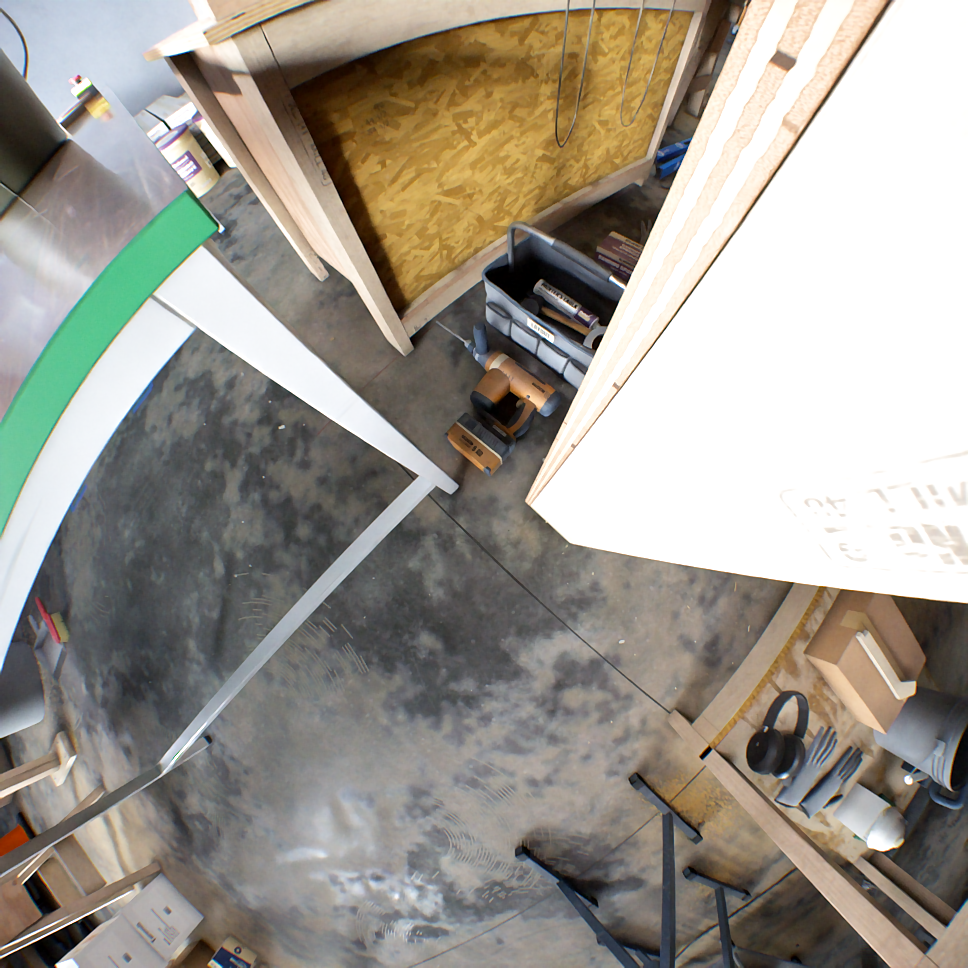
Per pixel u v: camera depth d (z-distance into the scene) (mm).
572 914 546
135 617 719
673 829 563
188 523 792
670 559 264
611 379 136
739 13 595
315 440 846
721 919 429
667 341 93
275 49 170
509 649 744
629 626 754
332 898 538
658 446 147
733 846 587
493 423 777
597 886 575
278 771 645
